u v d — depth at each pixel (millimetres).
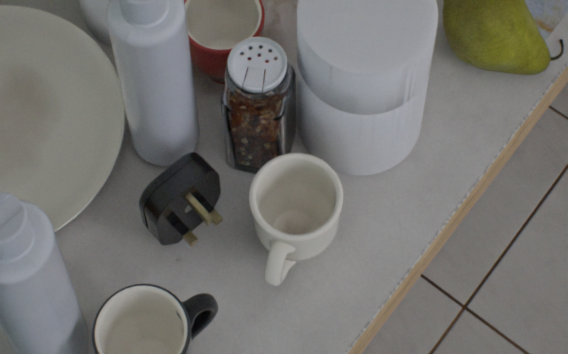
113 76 884
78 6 939
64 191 849
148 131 827
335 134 826
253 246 839
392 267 830
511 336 1620
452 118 886
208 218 794
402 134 835
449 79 902
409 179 862
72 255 837
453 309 1639
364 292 821
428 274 1665
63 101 889
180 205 805
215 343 805
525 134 903
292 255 798
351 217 848
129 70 772
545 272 1664
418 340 1619
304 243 783
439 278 1662
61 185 853
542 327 1625
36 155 868
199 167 806
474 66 908
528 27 870
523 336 1620
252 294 822
